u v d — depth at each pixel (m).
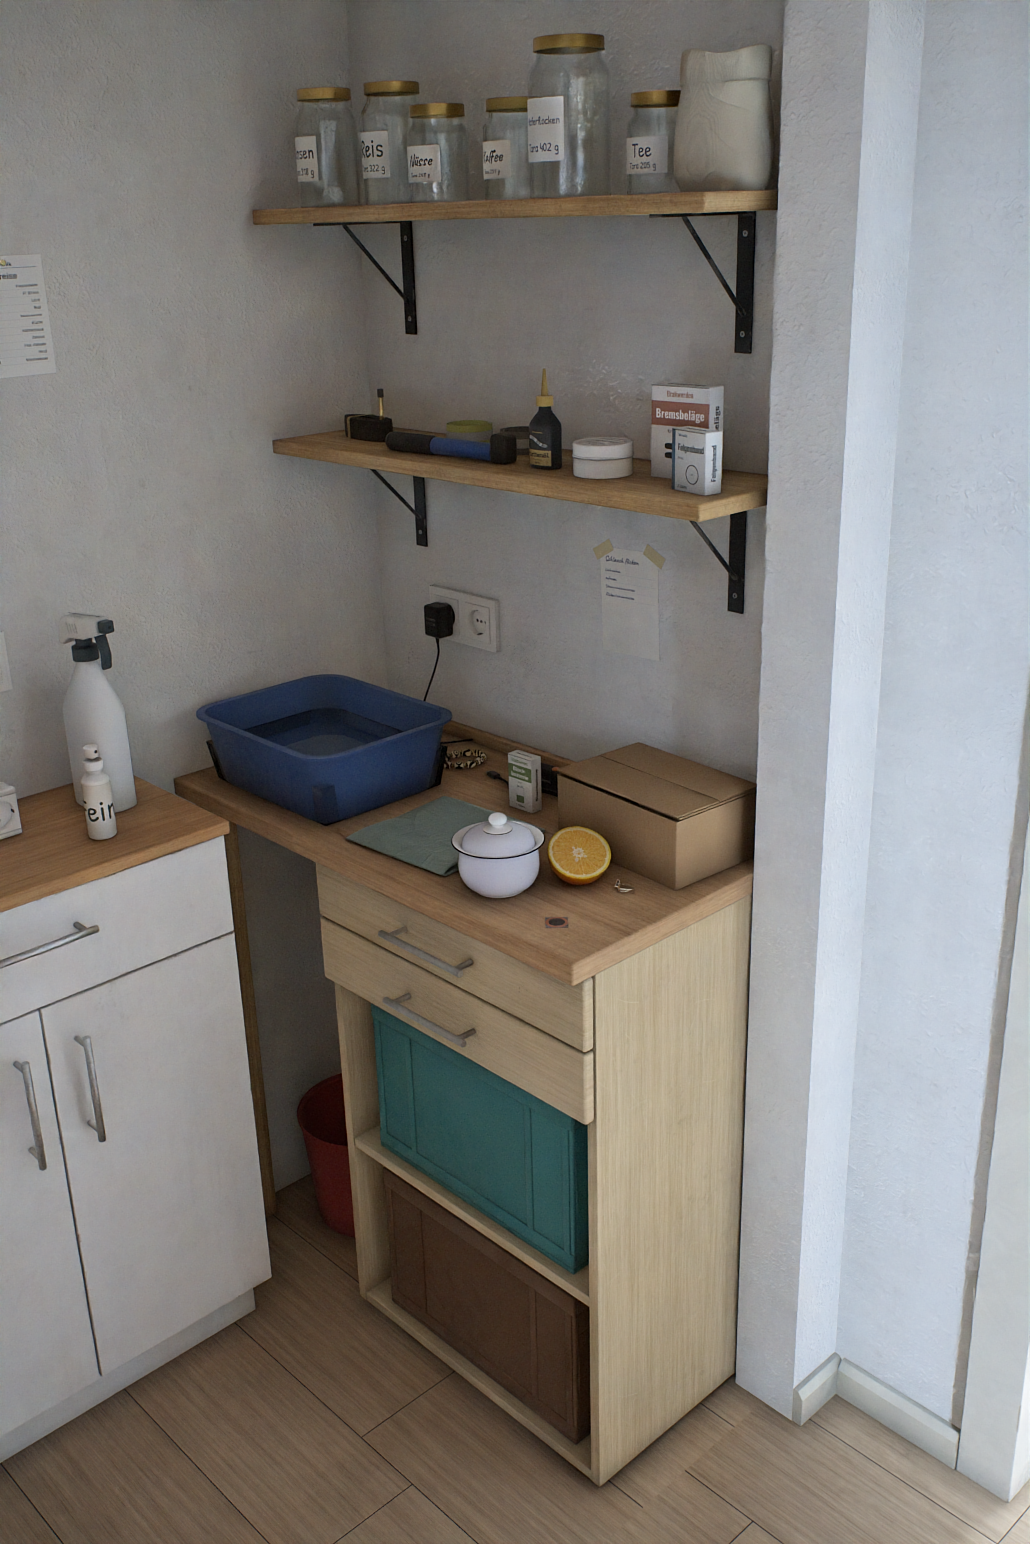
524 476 1.791
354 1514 1.917
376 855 1.905
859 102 1.434
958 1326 1.900
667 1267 1.913
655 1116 1.805
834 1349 2.082
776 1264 1.978
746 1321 2.056
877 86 1.439
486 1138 1.939
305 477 2.228
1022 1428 1.866
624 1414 1.929
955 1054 1.785
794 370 1.573
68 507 1.973
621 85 1.761
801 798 1.726
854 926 1.821
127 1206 1.978
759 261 1.685
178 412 2.052
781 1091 1.882
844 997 1.848
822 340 1.537
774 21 1.588
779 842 1.770
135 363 1.989
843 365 1.527
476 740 2.288
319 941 2.482
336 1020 2.555
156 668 2.129
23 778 2.025
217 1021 2.007
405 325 2.159
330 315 2.187
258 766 2.061
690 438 1.633
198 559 2.133
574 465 1.776
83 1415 2.090
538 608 2.121
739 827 1.826
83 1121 1.894
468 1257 2.054
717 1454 1.991
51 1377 1.960
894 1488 1.929
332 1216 2.435
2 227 1.820
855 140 1.448
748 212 1.658
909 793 1.731
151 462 2.042
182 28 1.918
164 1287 2.059
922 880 1.751
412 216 1.799
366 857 1.900
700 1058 1.844
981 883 1.691
